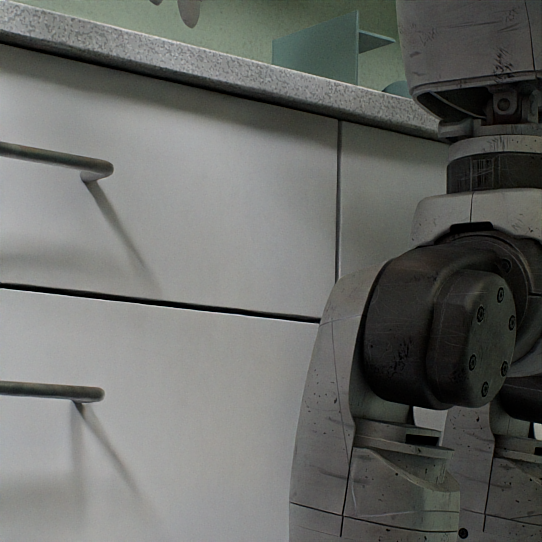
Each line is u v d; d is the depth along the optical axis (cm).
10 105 101.2
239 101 113.6
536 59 99.9
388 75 204.8
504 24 100.3
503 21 100.2
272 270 114.0
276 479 112.2
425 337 90.9
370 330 92.6
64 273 102.5
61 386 97.2
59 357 101.6
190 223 109.6
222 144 112.2
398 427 92.7
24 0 169.8
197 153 110.7
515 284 98.7
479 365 92.0
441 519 92.7
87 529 101.6
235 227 112.2
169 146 109.1
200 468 108.0
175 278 108.3
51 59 103.6
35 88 102.5
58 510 100.3
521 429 119.2
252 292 112.6
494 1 99.9
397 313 92.0
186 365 108.1
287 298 114.7
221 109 112.5
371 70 202.9
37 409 100.1
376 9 204.7
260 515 110.9
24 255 100.7
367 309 93.9
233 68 111.7
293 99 115.2
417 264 93.9
